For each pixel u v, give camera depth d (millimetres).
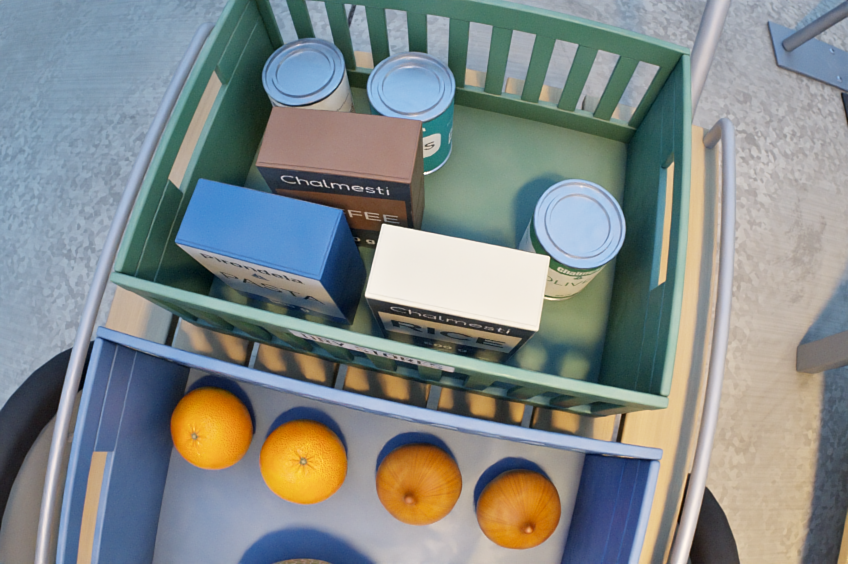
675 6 1107
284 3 1124
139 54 1108
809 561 795
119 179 1027
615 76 487
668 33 1085
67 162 1045
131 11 1147
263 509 503
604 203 455
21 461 452
